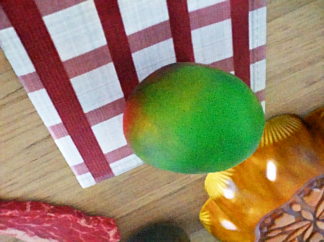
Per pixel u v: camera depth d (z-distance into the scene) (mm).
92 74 205
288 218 292
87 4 179
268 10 223
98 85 211
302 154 270
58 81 200
